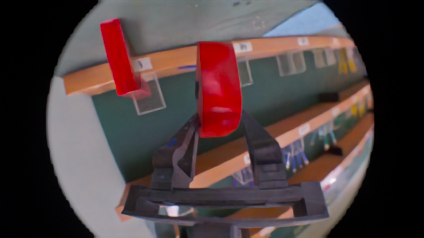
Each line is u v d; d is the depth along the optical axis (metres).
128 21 0.178
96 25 0.157
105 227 0.424
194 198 0.098
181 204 0.120
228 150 0.482
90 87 0.266
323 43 0.526
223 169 0.390
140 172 0.444
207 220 0.076
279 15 0.281
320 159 0.756
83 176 0.397
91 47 0.203
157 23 0.207
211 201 0.098
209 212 0.544
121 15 0.159
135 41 0.240
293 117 0.636
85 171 0.399
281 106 0.640
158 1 0.158
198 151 0.510
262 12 0.255
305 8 0.258
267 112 0.612
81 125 0.389
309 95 0.711
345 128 0.893
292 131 0.478
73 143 0.383
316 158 0.774
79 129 0.388
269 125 0.621
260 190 0.092
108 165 0.425
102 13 0.140
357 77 0.955
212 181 0.380
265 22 0.307
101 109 0.392
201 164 0.434
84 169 0.398
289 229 0.747
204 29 0.275
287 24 0.333
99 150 0.413
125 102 0.416
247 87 0.566
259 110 0.595
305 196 0.082
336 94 0.652
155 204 0.126
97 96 0.386
